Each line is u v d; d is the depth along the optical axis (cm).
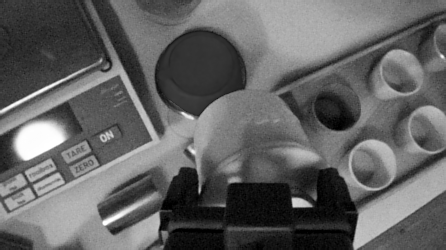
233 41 58.4
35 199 48.8
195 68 52.2
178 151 54.6
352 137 56.1
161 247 49.4
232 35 58.5
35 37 47.2
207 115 32.4
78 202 52.3
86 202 52.3
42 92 46.1
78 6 48.5
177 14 58.5
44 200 49.2
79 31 47.8
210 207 22.1
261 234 17.6
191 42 52.7
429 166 54.2
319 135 55.8
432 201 56.0
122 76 49.7
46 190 48.6
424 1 62.5
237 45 58.3
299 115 56.1
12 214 48.3
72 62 47.0
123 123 50.3
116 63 49.6
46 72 46.5
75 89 48.6
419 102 58.0
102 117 49.6
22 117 47.4
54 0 48.4
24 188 48.3
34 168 48.0
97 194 52.7
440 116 52.4
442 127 52.8
